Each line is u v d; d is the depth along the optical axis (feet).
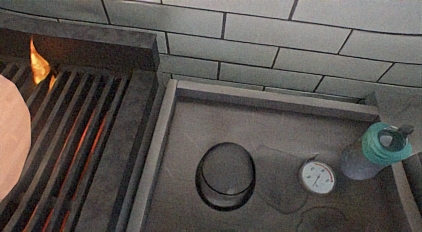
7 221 1.127
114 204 1.101
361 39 1.609
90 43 1.359
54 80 1.544
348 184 1.446
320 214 1.355
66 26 1.381
